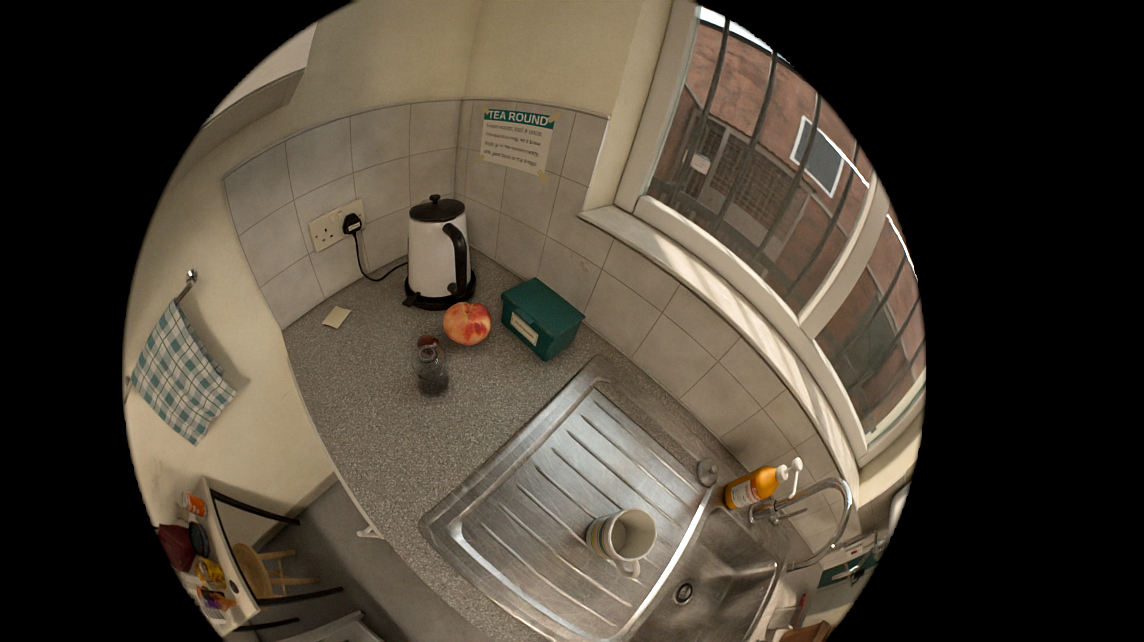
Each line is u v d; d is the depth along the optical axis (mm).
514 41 237
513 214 594
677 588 447
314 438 824
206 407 285
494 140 474
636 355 592
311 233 415
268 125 134
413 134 432
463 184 632
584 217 465
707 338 436
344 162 362
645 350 566
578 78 267
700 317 426
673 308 460
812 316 306
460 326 501
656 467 472
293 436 715
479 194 621
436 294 574
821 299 271
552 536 382
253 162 170
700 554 503
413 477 397
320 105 200
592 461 465
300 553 793
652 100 292
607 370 577
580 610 308
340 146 321
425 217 439
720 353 428
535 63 274
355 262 585
